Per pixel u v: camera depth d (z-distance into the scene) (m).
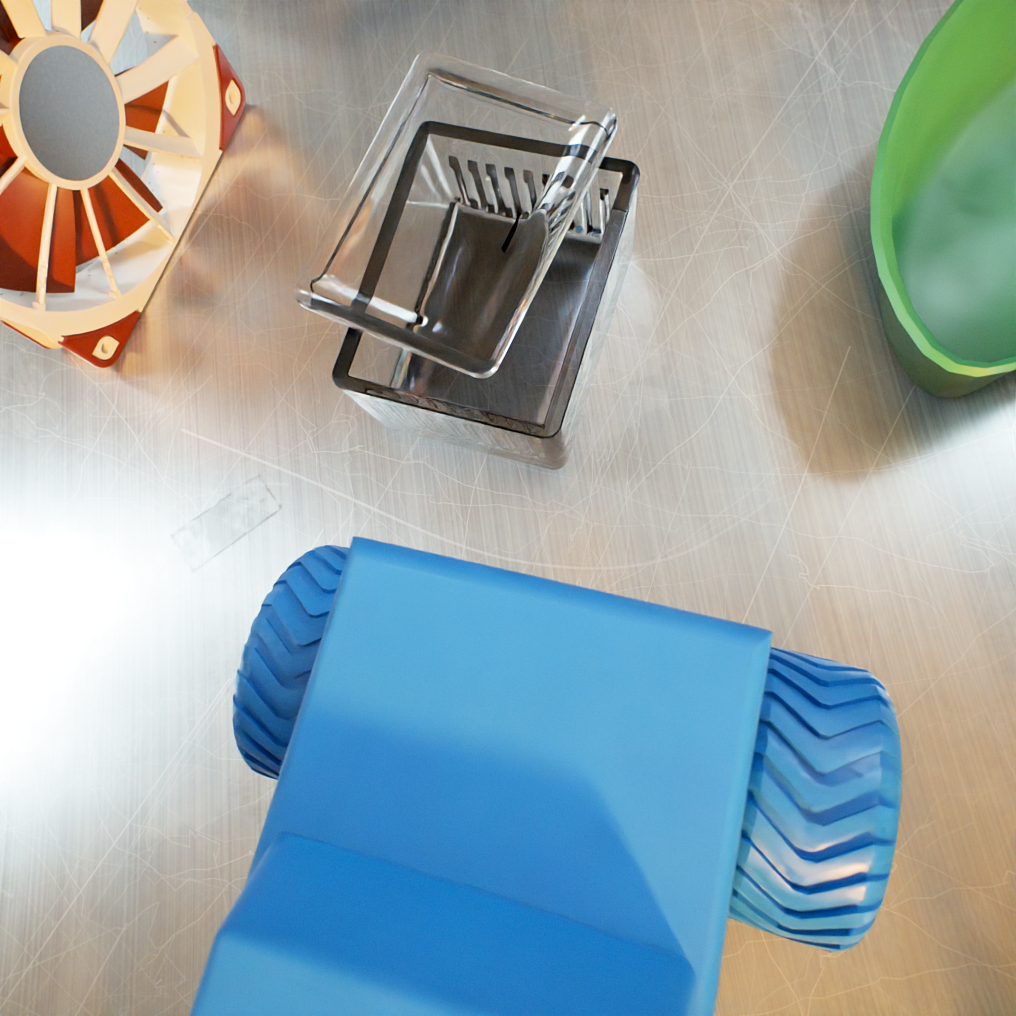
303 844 0.163
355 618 0.174
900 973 0.232
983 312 0.269
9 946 0.269
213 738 0.275
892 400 0.270
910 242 0.278
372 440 0.293
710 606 0.262
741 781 0.156
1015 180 0.279
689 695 0.160
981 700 0.245
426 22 0.333
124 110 0.285
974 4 0.253
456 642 0.169
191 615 0.287
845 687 0.203
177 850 0.268
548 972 0.143
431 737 0.166
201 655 0.283
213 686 0.280
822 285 0.283
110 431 0.309
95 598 0.294
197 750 0.275
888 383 0.271
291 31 0.341
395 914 0.150
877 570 0.258
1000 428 0.263
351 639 0.173
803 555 0.262
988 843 0.237
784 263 0.287
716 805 0.155
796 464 0.269
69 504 0.304
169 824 0.271
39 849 0.275
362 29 0.336
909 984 0.232
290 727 0.210
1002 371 0.225
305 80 0.335
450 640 0.170
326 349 0.305
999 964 0.230
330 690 0.171
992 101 0.285
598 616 0.166
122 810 0.274
